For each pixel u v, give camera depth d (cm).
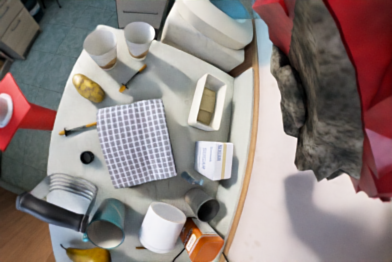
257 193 26.0
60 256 14.9
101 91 22.6
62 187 19.2
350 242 5.8
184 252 30.8
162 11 78.6
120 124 20.6
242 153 31.5
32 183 60.2
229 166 26.4
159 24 93.6
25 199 7.8
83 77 20.3
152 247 18.6
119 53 26.3
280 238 16.5
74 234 18.5
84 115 22.8
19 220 29.9
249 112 32.3
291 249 13.5
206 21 25.2
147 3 67.0
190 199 29.0
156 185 29.1
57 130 19.7
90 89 20.9
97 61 19.6
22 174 55.6
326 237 9.4
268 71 30.5
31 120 28.1
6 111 16.3
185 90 33.7
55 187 18.3
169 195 30.3
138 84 28.4
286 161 21.6
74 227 10.8
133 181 21.6
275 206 20.6
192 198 28.6
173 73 32.4
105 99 25.0
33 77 63.5
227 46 32.4
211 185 35.9
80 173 21.6
